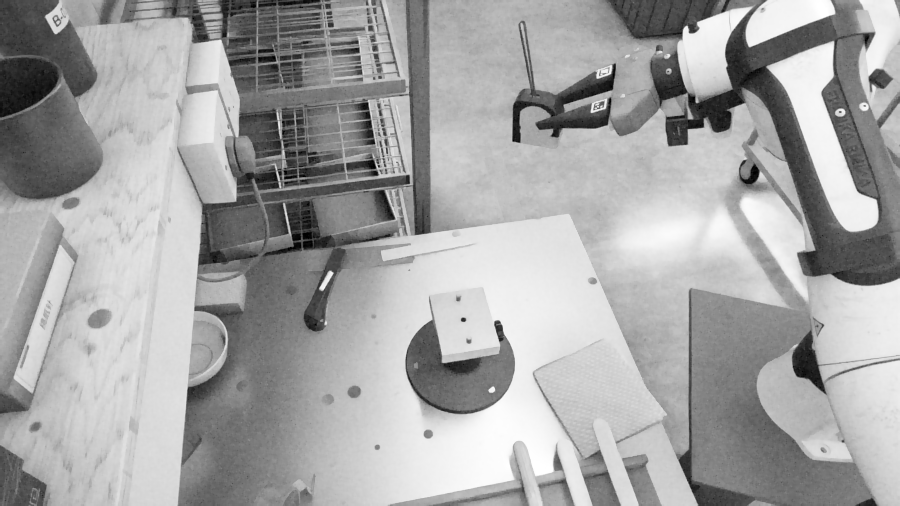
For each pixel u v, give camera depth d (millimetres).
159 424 439
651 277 2039
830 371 442
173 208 545
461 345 792
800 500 799
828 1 454
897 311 406
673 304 1969
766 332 965
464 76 2766
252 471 807
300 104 935
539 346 934
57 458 360
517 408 868
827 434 825
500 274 1023
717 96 618
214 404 867
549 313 973
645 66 668
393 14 3107
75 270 450
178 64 621
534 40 2965
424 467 813
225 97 674
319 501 783
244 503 781
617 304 1967
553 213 2223
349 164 1398
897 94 2203
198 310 947
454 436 841
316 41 1696
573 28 3039
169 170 531
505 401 875
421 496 789
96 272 449
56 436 369
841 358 431
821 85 444
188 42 665
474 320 817
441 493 791
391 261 1037
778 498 800
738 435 855
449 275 1020
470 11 3134
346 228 1293
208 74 655
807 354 795
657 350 1859
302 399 874
